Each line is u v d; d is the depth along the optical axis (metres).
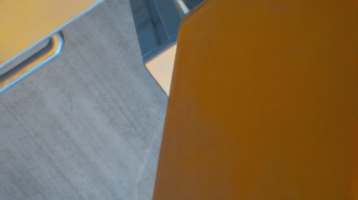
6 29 0.283
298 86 0.082
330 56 0.076
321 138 0.074
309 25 0.082
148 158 1.279
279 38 0.090
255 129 0.091
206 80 0.116
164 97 1.232
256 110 0.092
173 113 0.132
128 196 1.308
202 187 0.107
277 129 0.085
